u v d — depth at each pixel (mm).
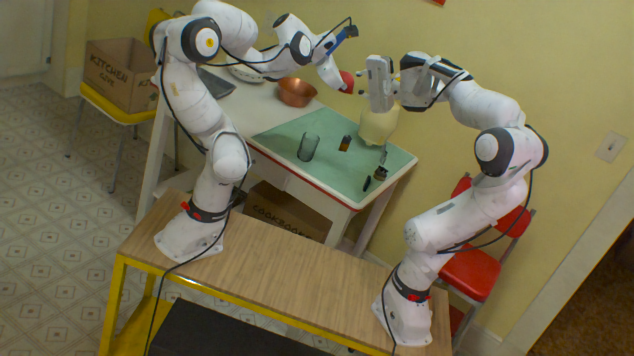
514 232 2211
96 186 2800
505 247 2397
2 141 2855
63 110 3286
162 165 3146
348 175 2087
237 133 1528
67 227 2494
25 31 3129
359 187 2039
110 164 2993
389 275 1691
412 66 1588
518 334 2477
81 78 3434
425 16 2254
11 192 2564
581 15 1973
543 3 2022
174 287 2403
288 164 2016
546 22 2037
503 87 2188
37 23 3168
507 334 2526
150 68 2831
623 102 1993
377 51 2408
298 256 1795
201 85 1403
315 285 1704
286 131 2227
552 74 2083
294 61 1634
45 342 1983
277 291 1627
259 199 2379
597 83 2016
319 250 1858
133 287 2328
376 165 2236
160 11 2813
